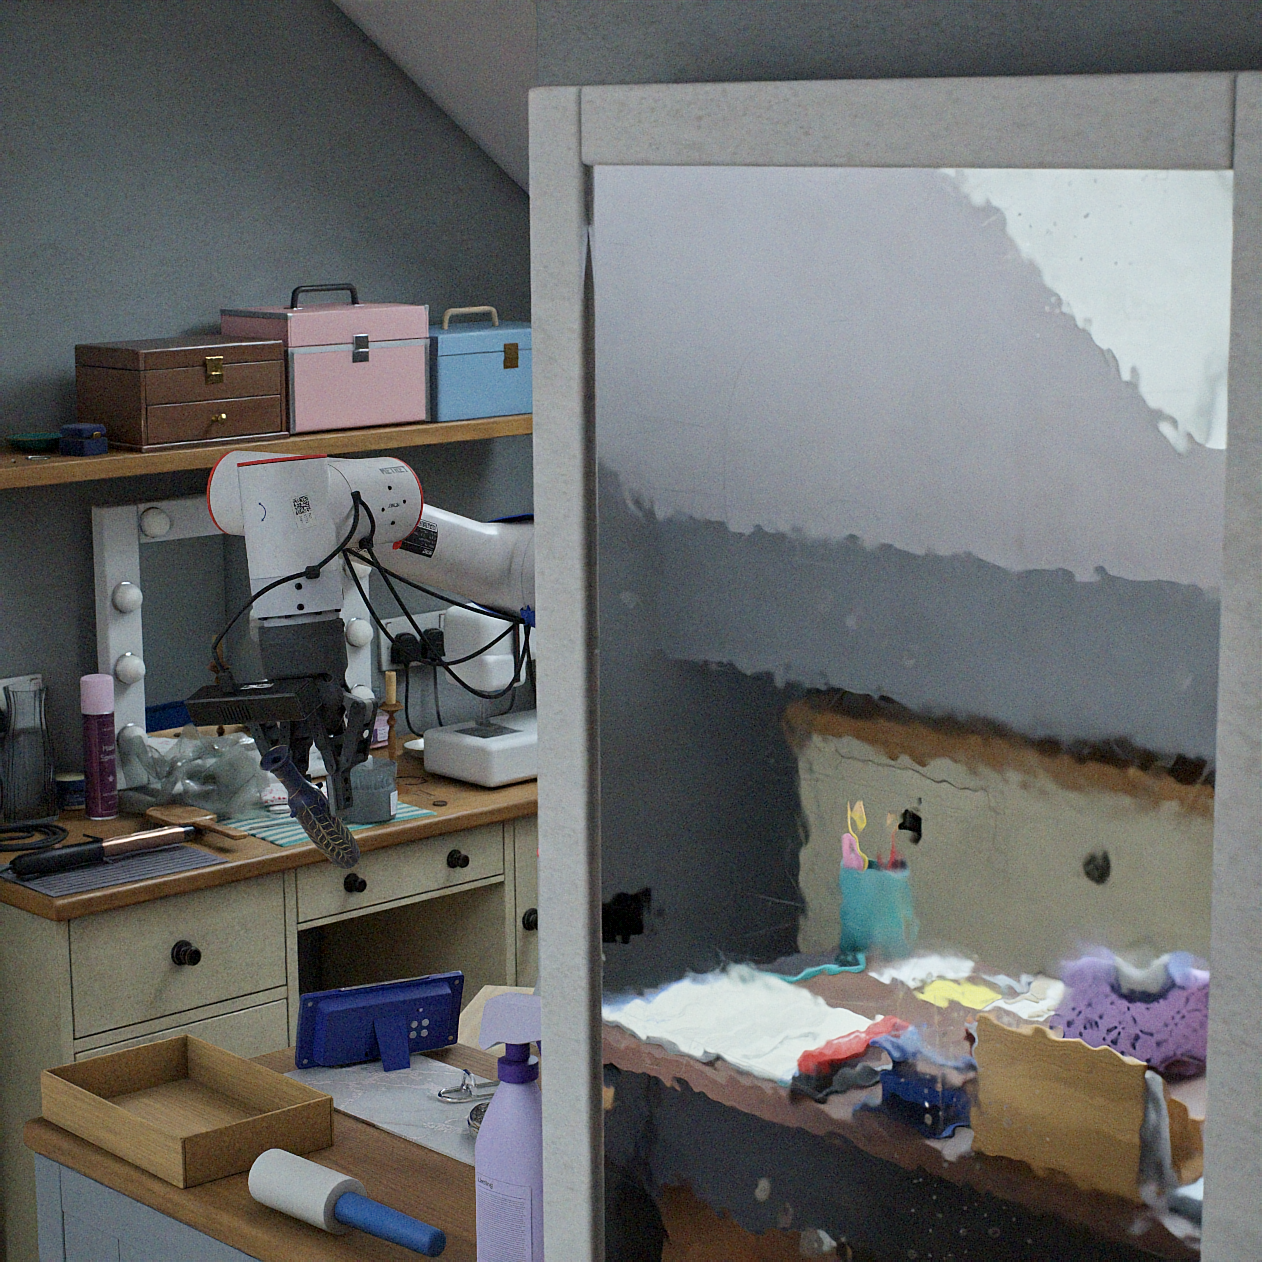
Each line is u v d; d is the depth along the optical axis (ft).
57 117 13.754
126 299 14.153
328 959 15.477
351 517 8.169
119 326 14.145
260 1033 13.316
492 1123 7.049
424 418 14.636
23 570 13.939
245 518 8.058
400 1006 8.933
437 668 15.858
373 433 14.299
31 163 13.687
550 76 5.466
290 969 13.392
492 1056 9.072
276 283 14.772
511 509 16.090
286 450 13.939
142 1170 8.098
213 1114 8.516
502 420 14.880
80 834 13.558
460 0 14.111
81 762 14.311
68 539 14.095
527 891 14.385
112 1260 8.261
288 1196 7.661
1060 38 4.566
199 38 14.258
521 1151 6.996
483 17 14.163
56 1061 12.602
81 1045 12.632
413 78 15.197
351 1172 8.072
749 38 5.069
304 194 14.825
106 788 13.814
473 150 15.572
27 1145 8.507
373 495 8.250
